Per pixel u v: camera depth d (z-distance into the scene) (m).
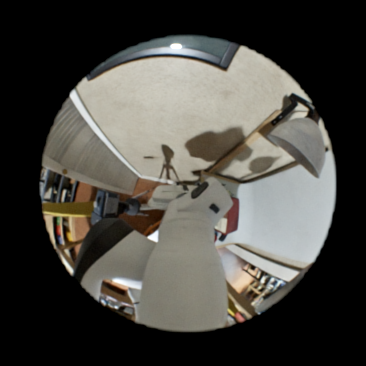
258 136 0.170
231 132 0.229
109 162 0.411
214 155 0.407
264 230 0.287
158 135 0.304
